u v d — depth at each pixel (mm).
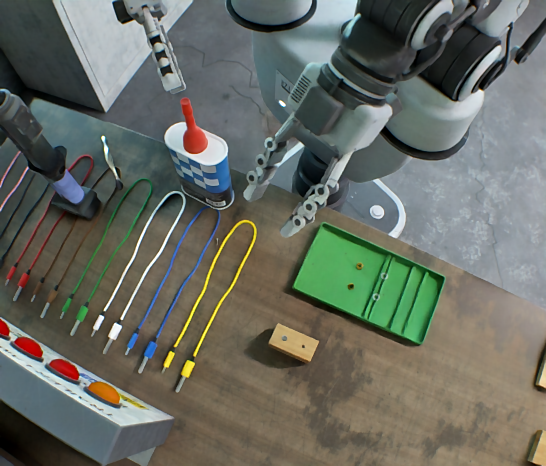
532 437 718
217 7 2115
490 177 1856
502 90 1995
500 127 1931
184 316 780
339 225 824
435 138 646
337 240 814
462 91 539
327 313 782
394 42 351
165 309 783
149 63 2010
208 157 677
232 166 1854
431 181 1844
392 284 793
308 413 737
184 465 712
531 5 2209
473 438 721
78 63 1598
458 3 342
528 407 734
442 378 751
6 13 1397
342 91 385
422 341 753
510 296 790
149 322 776
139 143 870
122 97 1956
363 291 789
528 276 1736
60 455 711
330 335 772
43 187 846
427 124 619
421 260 808
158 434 644
